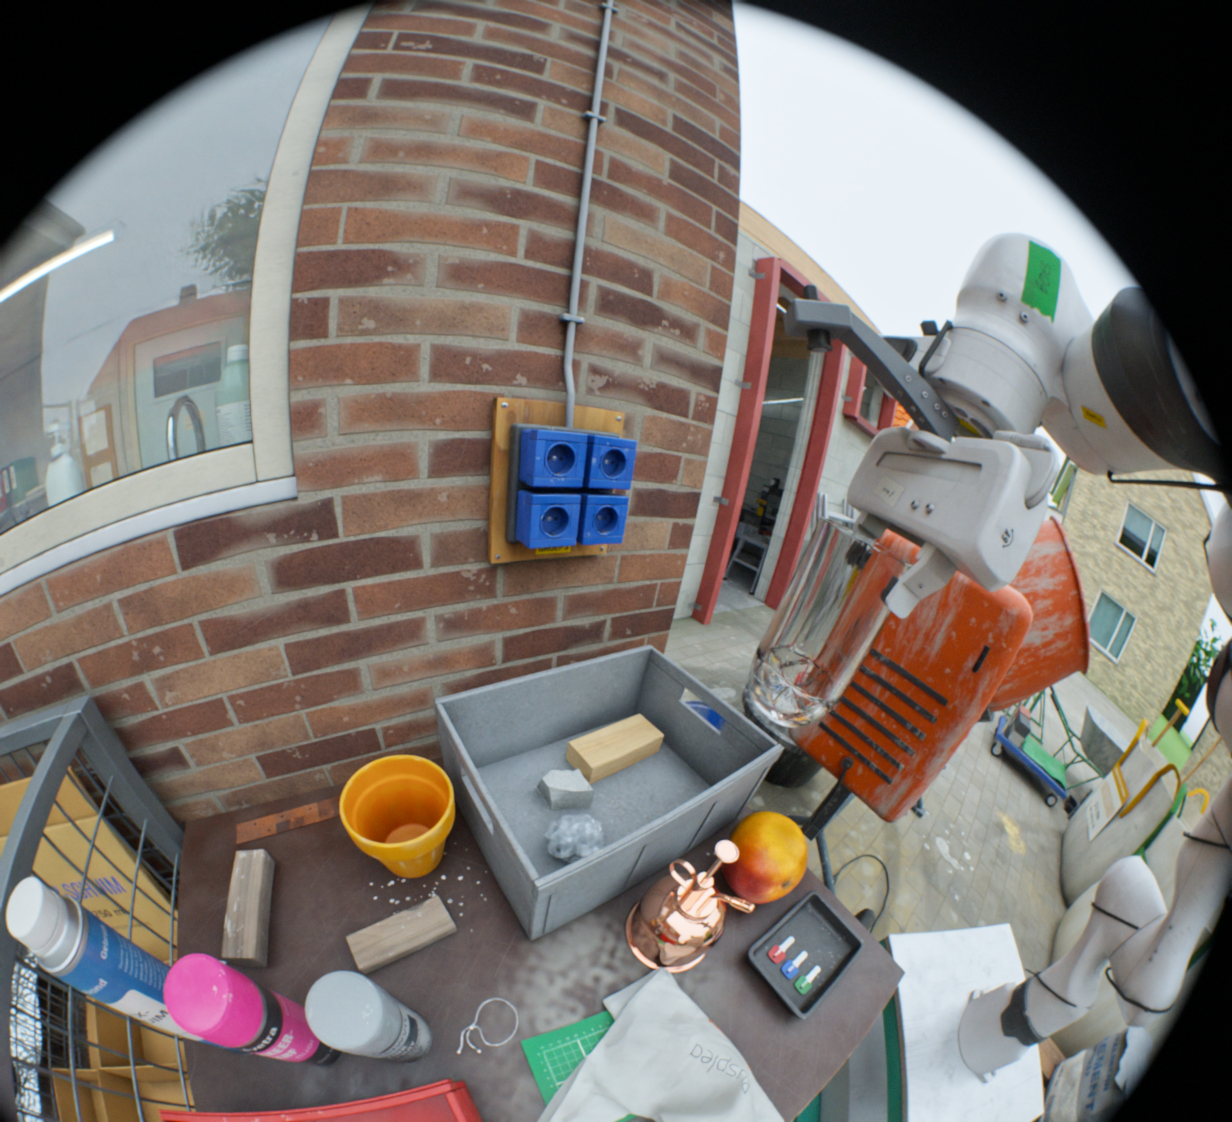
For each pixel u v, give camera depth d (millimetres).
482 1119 248
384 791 502
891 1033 326
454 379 391
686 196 300
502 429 444
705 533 2359
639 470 589
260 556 395
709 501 2221
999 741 1626
